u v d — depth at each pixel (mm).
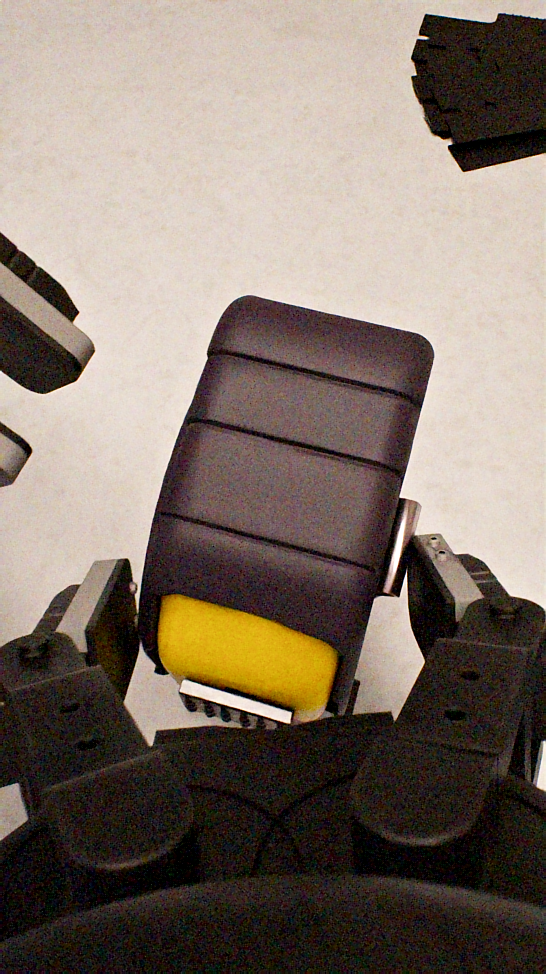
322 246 376
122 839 70
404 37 455
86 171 398
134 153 405
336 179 398
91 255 371
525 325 355
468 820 69
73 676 104
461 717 90
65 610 150
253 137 412
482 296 363
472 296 363
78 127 413
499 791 81
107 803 75
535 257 375
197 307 357
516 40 448
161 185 394
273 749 96
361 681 277
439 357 346
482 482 316
